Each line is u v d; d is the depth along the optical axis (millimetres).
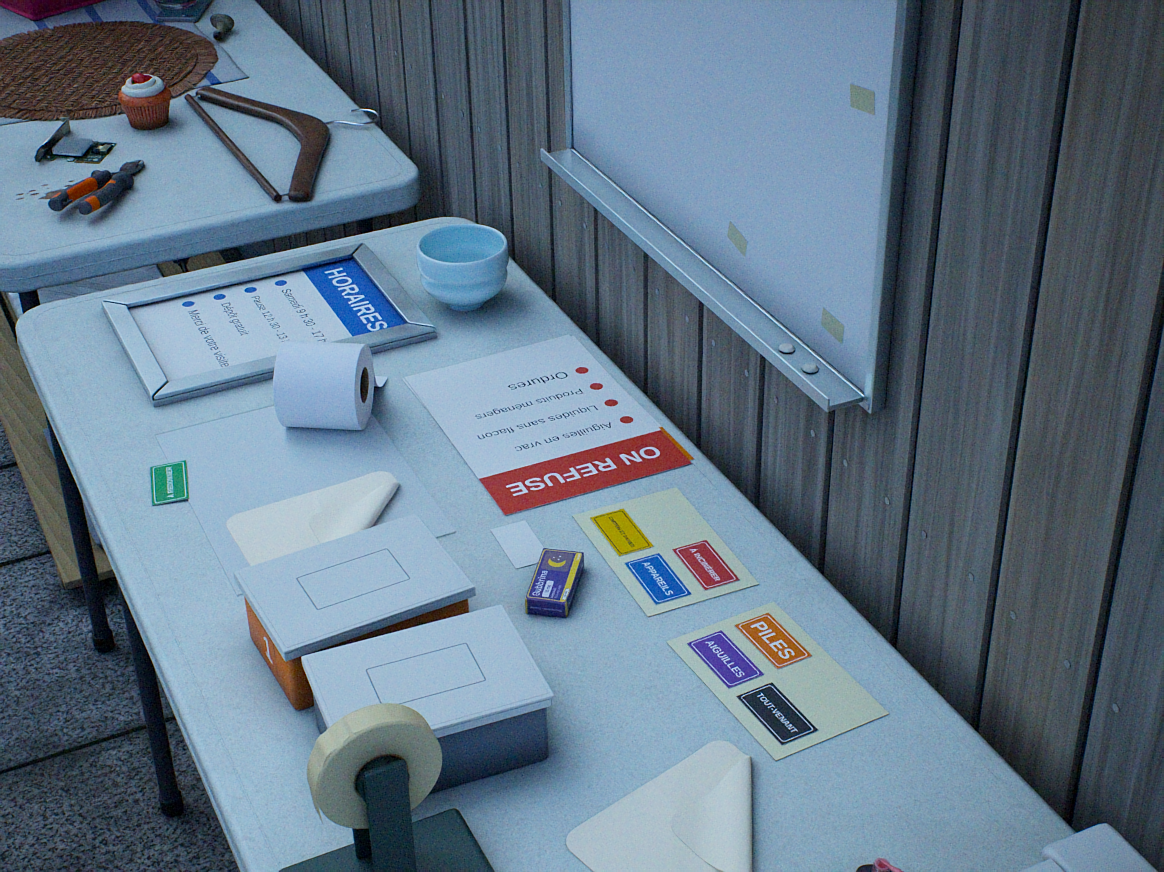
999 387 1378
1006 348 1357
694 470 1821
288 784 1449
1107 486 1287
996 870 1357
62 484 2574
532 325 2082
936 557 1528
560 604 1615
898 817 1405
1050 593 1386
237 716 1519
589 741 1484
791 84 1525
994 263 1343
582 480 1806
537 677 1442
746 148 1627
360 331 2066
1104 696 1356
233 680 1559
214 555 1713
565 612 1619
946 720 1498
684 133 1734
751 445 1802
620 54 1821
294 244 3388
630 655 1577
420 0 2377
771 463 1771
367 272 2173
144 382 1962
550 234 2162
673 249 1781
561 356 2017
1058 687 1410
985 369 1389
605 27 1838
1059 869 1238
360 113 2627
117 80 2744
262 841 1396
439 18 2327
